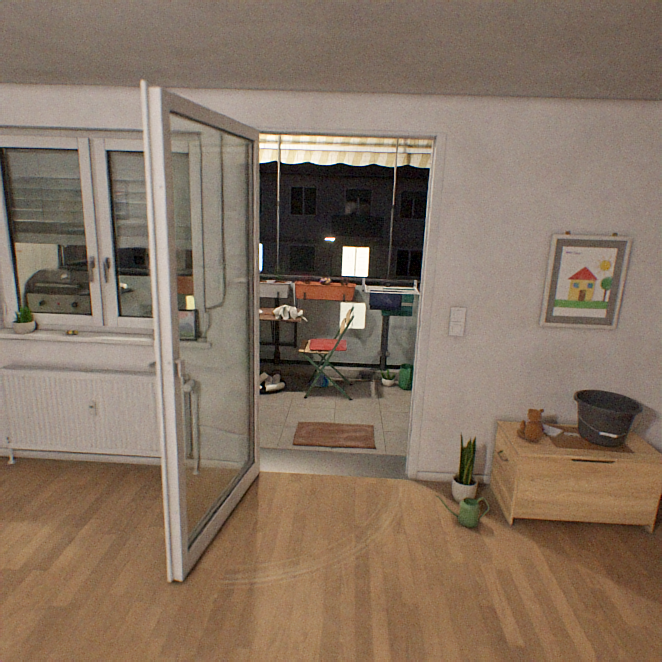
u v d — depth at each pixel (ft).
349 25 5.596
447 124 8.914
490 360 9.954
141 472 10.561
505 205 9.207
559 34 5.642
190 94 9.006
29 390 10.169
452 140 8.976
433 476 10.608
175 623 6.815
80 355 10.370
